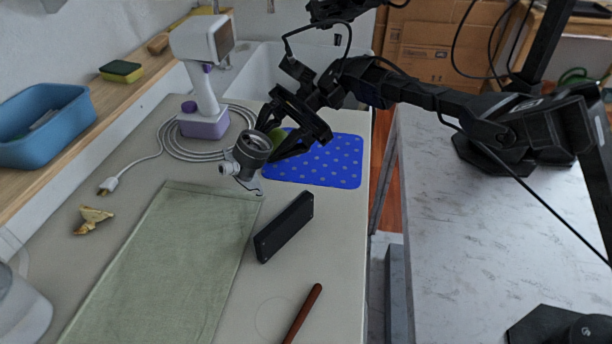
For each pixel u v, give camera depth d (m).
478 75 2.435
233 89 1.096
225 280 0.487
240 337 0.432
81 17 0.780
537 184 0.717
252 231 0.563
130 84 0.806
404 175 0.742
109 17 0.870
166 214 0.584
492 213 0.655
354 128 0.795
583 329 0.404
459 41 2.327
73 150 0.615
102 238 0.552
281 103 0.561
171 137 0.770
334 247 0.538
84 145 0.641
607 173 0.299
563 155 0.753
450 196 0.691
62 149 0.607
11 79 0.634
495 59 2.451
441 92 0.424
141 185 0.649
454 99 0.407
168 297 0.467
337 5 0.628
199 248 0.530
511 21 2.246
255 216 0.579
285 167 0.686
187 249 0.529
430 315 0.501
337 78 0.524
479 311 0.505
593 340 0.394
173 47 0.598
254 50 1.287
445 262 0.571
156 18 1.074
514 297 0.521
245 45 1.325
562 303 0.512
